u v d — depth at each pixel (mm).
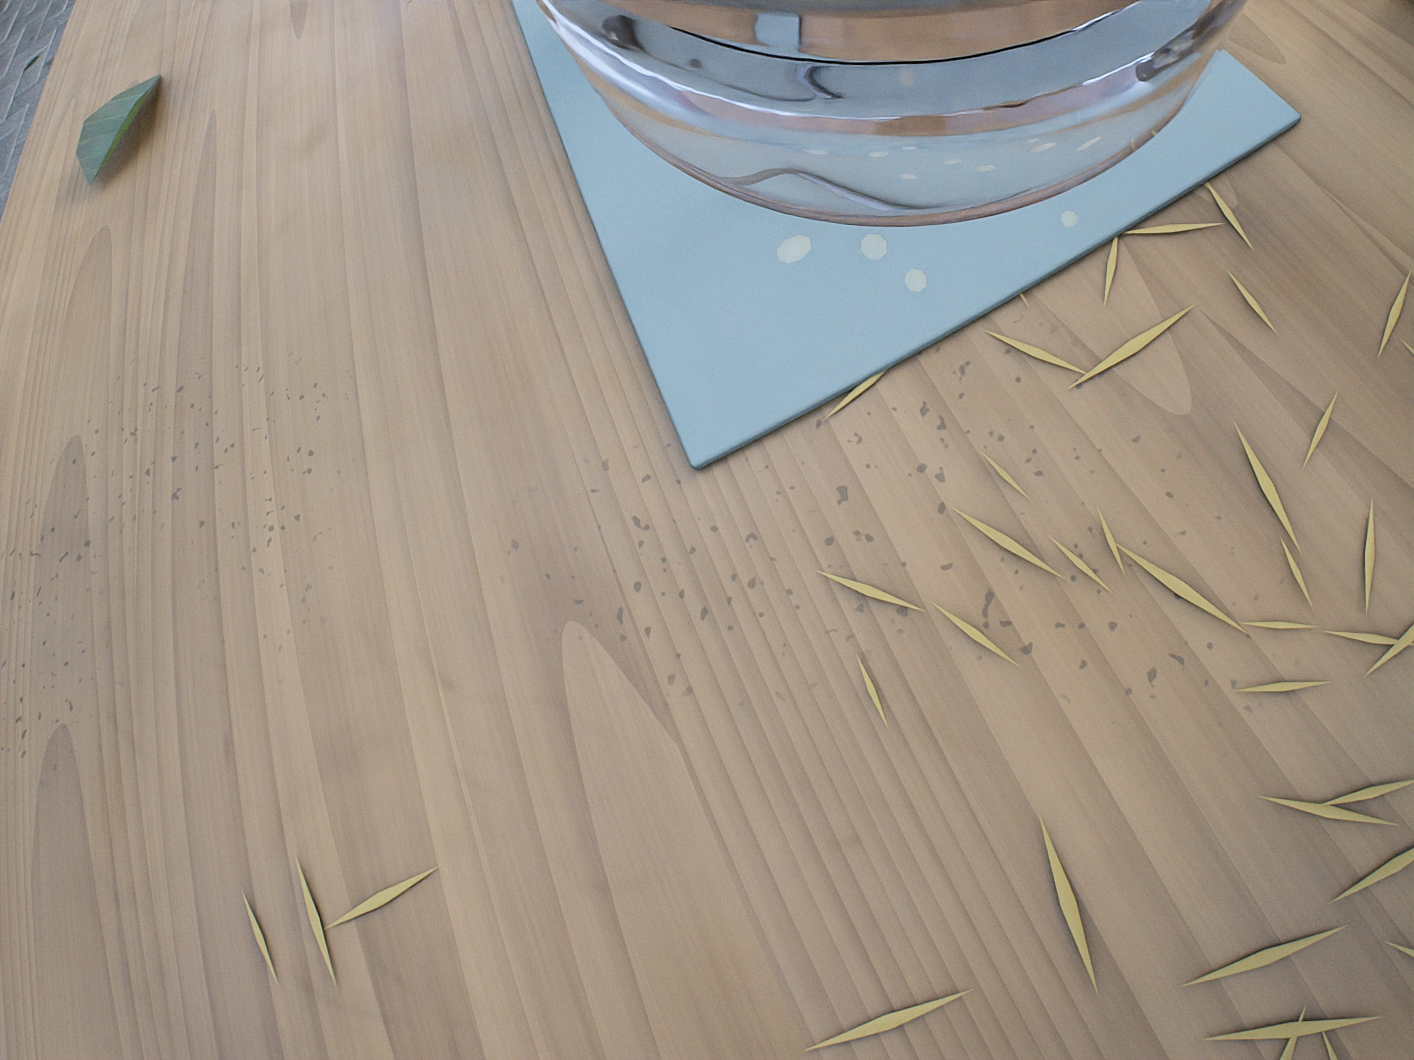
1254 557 149
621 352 214
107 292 280
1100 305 191
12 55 2492
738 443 189
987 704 146
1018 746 140
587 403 207
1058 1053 105
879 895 128
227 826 155
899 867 131
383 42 329
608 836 144
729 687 158
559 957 130
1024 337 191
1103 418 175
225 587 195
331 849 149
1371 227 184
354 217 269
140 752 169
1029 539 163
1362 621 136
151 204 306
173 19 403
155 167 322
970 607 158
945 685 150
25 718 179
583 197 247
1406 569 138
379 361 230
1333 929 105
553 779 153
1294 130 206
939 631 156
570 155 258
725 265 219
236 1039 124
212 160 312
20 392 260
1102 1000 109
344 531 199
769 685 157
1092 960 113
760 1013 119
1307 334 173
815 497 180
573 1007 124
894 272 207
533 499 194
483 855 145
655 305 217
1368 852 111
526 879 141
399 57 319
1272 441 162
